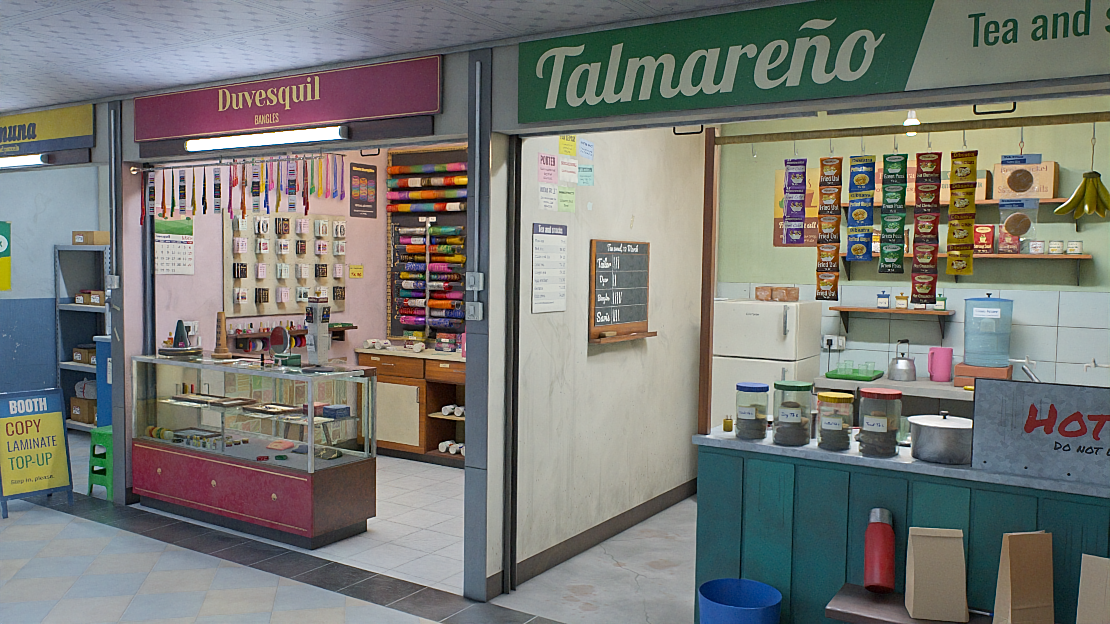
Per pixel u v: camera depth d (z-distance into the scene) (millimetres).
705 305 3468
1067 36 2718
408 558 4597
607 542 4909
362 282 7093
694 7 3310
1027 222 2912
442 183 6873
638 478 5253
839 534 3197
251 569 4400
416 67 4089
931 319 5410
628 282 4988
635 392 5171
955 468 2979
